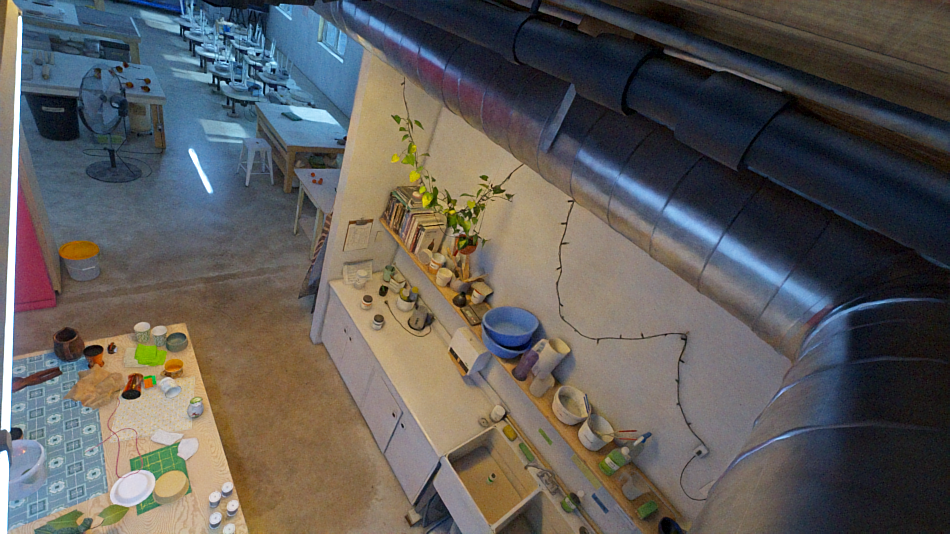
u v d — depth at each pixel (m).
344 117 9.520
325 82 10.186
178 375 2.426
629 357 2.236
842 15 0.267
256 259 4.780
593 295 2.351
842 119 1.052
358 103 2.752
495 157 2.774
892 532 0.189
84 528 1.672
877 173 0.264
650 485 2.221
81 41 7.210
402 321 3.525
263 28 12.474
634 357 2.214
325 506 2.979
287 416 3.416
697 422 2.011
